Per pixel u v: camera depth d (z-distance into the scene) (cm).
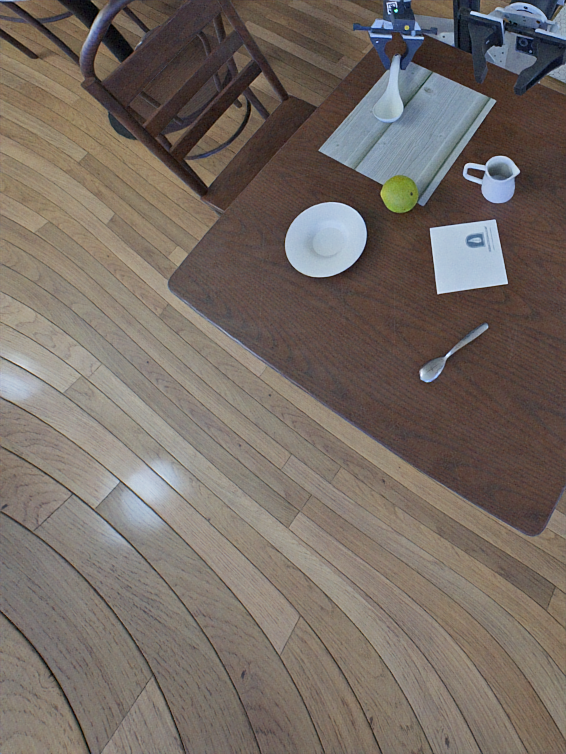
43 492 132.3
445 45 107.3
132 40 215.8
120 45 167.7
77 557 125.8
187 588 120.9
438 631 115.2
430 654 113.7
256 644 116.1
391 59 105.5
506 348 76.3
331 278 82.1
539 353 75.9
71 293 157.6
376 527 126.0
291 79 201.0
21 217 171.9
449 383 74.0
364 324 78.4
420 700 111.5
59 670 119.5
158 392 142.5
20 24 219.8
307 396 142.7
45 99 199.1
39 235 168.3
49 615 122.8
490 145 94.6
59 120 193.7
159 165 181.9
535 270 82.3
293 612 117.5
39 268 162.2
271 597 118.9
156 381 144.1
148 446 135.2
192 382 144.3
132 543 125.5
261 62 124.5
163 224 169.9
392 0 91.7
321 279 82.0
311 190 90.2
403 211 84.7
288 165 92.9
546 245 84.5
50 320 153.4
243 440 136.6
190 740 113.2
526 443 69.9
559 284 81.1
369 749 110.2
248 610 118.3
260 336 77.6
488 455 69.2
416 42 98.5
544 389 73.4
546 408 72.2
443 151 93.8
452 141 94.9
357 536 124.9
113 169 181.5
